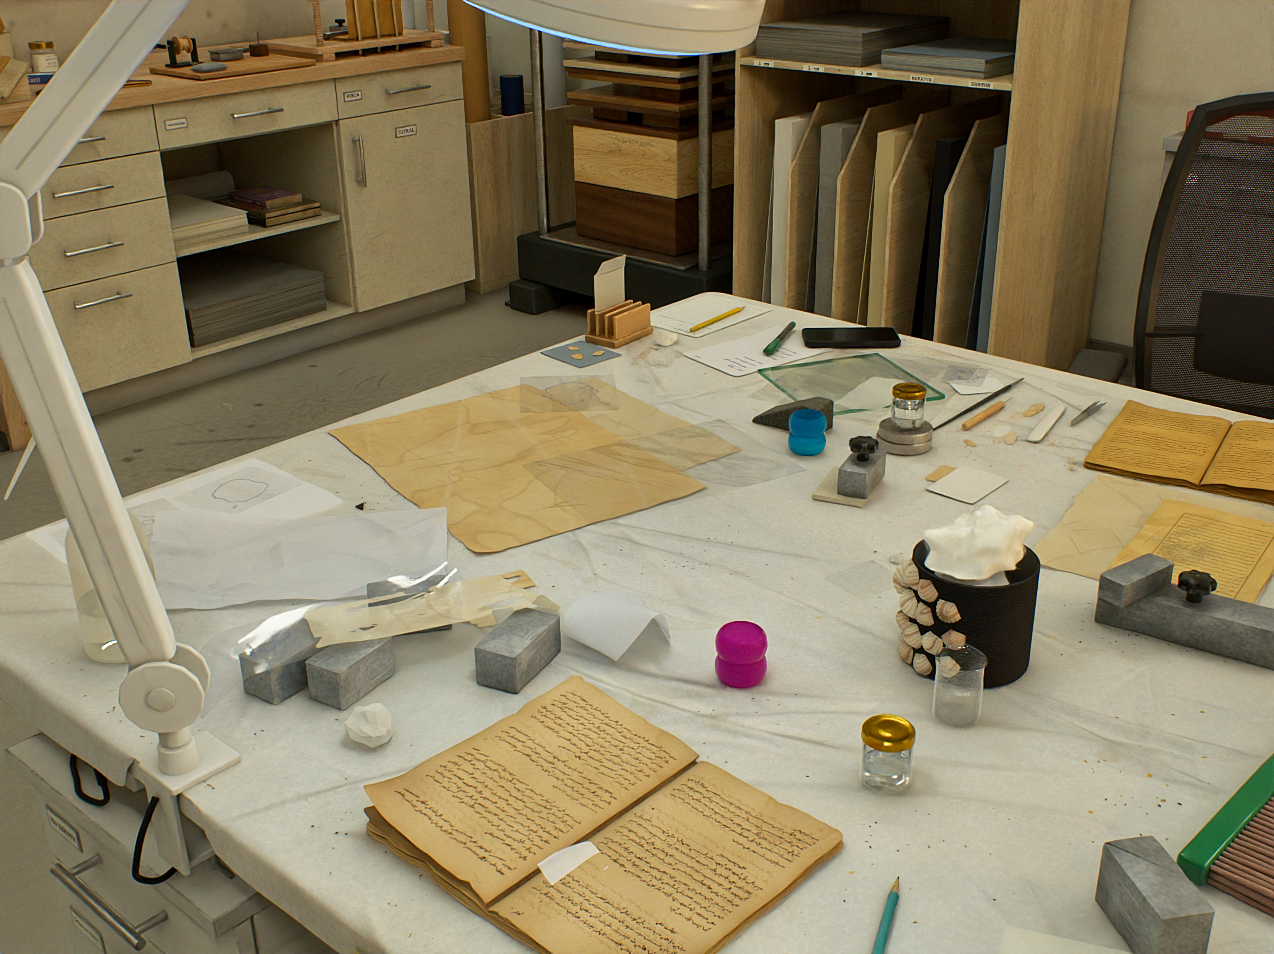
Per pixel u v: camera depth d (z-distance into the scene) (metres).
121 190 3.795
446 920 0.993
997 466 1.719
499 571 1.482
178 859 1.167
